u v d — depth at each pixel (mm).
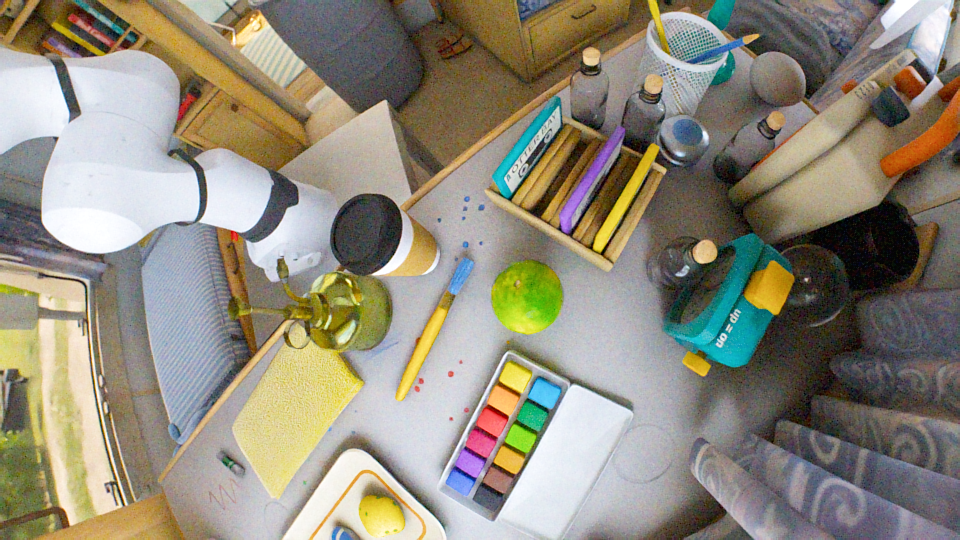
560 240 272
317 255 444
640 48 352
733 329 172
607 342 266
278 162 1177
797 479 131
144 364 592
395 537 216
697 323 184
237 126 899
